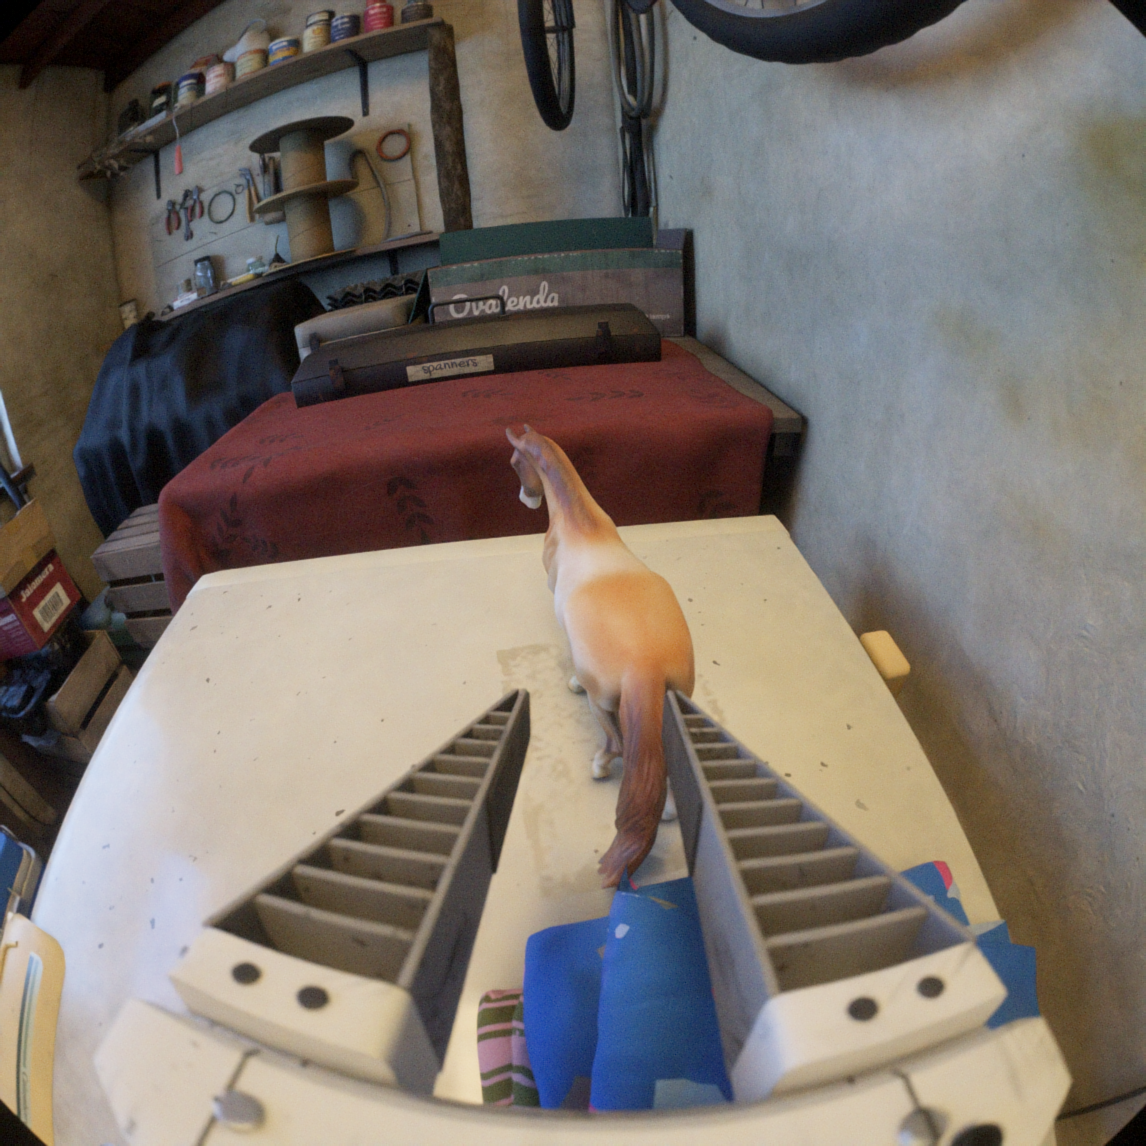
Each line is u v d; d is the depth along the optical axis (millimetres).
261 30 878
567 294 1006
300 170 1181
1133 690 178
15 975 99
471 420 655
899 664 336
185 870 221
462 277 958
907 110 260
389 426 686
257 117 1186
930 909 56
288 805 270
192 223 1375
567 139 1433
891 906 65
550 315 843
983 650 343
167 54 821
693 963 163
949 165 250
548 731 316
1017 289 238
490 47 1176
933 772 256
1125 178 96
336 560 493
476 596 431
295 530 654
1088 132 102
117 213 1240
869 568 532
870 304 438
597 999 159
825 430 597
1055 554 256
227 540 654
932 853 212
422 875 80
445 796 109
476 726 138
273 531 648
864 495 527
